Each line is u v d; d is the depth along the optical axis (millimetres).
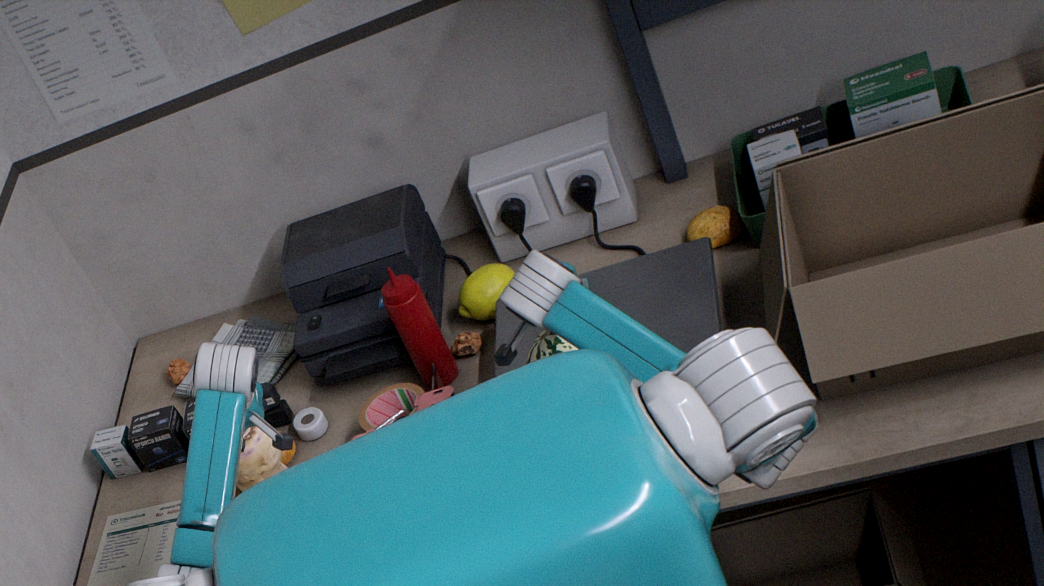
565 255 2351
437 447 1396
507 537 1288
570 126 2293
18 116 2493
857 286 1778
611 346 1717
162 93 2421
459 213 2495
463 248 2488
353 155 2447
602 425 1319
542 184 2296
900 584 2489
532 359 2007
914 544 2525
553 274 1742
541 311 1755
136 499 2475
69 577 2442
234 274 2656
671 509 1262
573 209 2309
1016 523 2459
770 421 1320
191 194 2550
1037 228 1687
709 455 1326
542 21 2236
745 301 2100
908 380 1875
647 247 2271
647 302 2098
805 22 2175
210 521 1845
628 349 1709
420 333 2221
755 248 2158
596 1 2201
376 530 1364
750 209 2201
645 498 1258
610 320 1717
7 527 2313
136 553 2376
